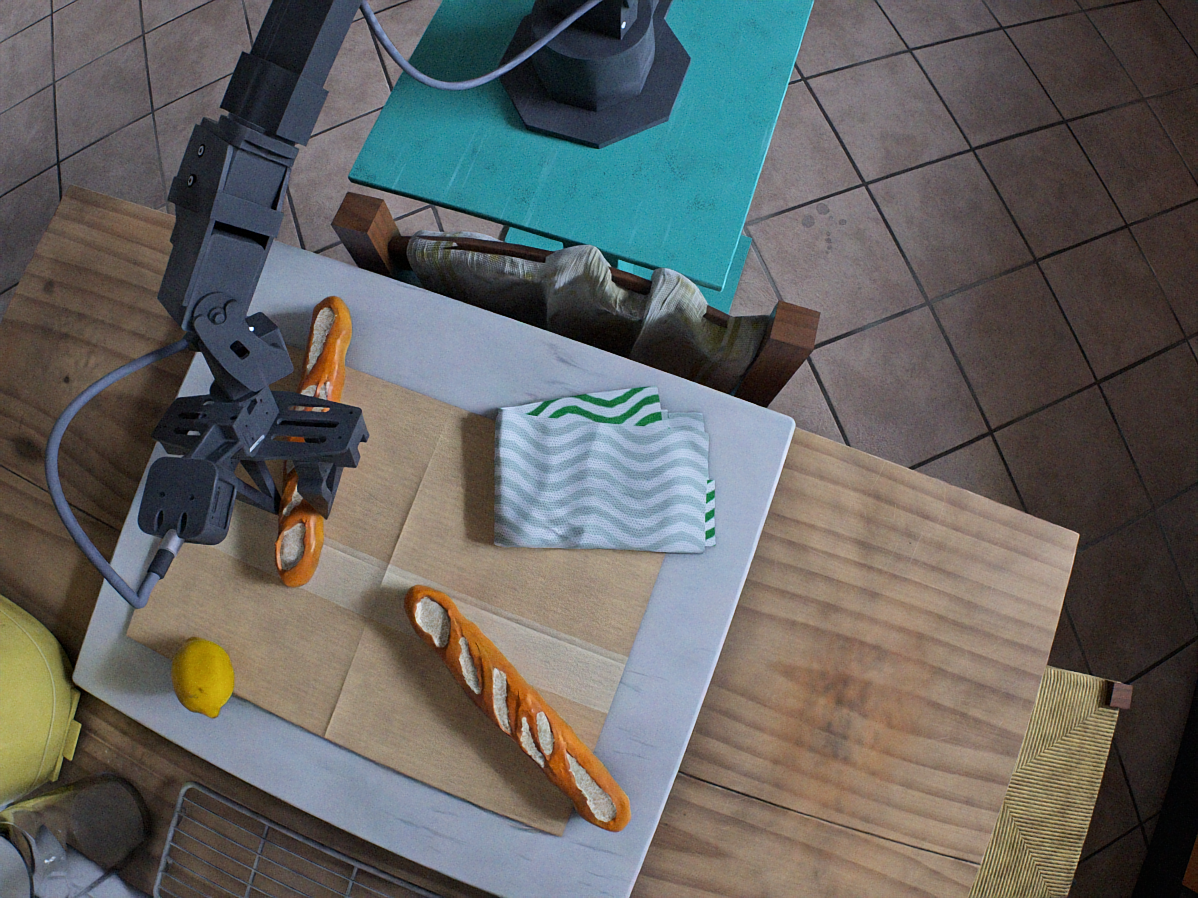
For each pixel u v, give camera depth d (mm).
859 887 487
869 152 1453
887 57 1503
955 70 1495
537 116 650
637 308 525
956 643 520
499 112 662
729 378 597
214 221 308
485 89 667
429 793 478
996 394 1351
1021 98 1482
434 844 471
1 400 568
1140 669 1244
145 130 1501
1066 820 798
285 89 298
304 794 478
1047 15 1532
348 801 477
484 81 501
